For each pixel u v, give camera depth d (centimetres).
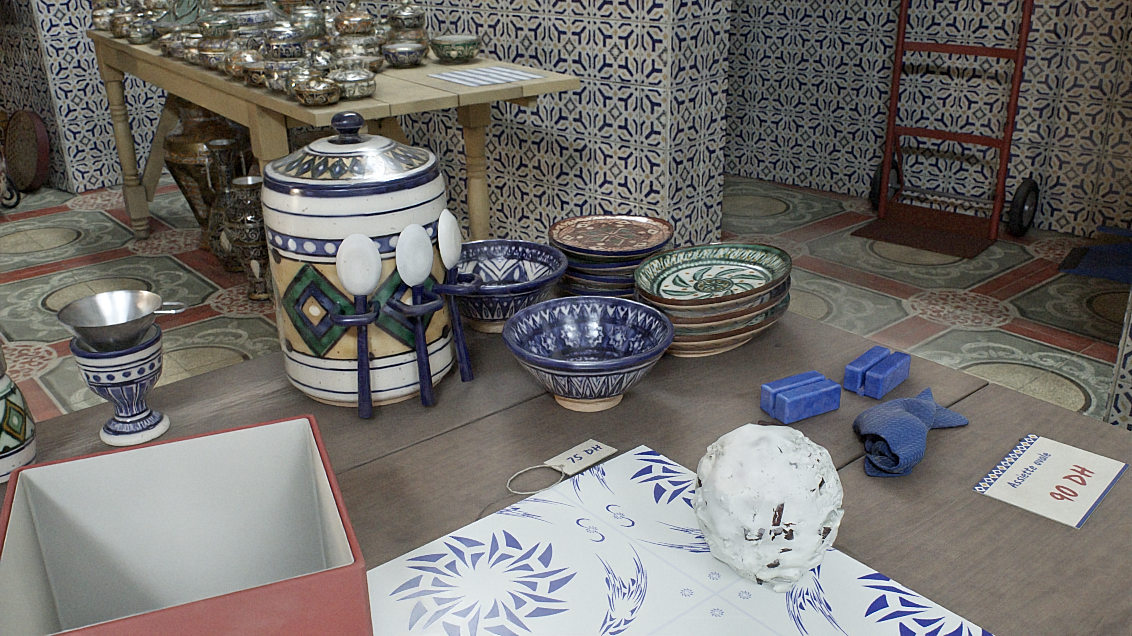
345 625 31.6
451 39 232.3
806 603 41.5
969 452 52.7
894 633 39.7
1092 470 50.8
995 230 305.9
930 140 333.8
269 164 57.1
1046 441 53.5
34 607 35.3
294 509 41.4
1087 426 55.1
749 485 40.2
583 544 45.5
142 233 322.6
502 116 281.9
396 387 57.8
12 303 273.4
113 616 40.2
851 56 342.7
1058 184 311.8
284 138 206.8
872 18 334.0
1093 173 304.3
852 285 276.2
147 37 265.7
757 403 58.2
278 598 30.4
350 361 56.5
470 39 223.3
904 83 333.6
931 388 59.6
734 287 65.4
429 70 217.2
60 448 54.6
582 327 61.5
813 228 324.1
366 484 50.7
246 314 263.5
